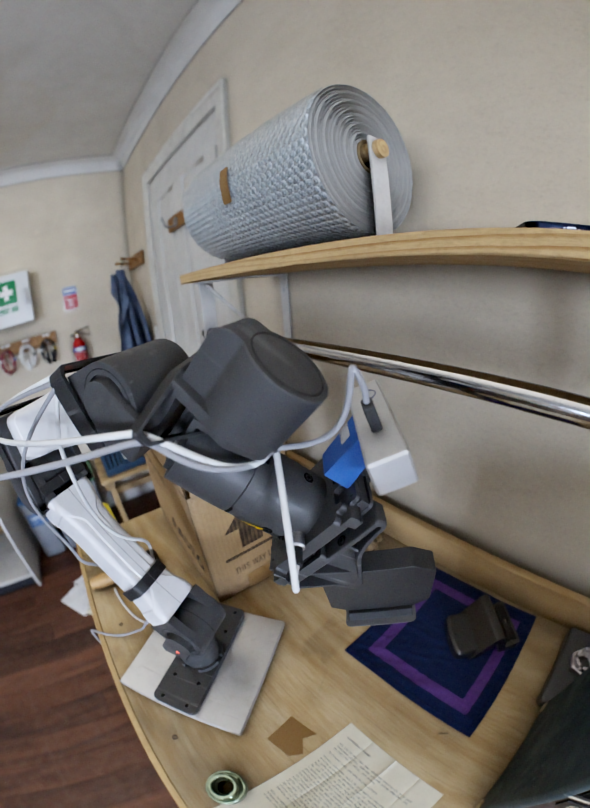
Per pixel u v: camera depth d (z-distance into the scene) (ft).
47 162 4.292
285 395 0.514
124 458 5.972
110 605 1.571
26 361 5.316
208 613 1.119
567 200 0.841
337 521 0.651
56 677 2.854
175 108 3.056
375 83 1.257
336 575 0.842
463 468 1.618
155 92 3.213
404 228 1.510
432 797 0.516
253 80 1.924
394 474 0.550
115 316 6.358
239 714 0.984
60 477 1.054
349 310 1.990
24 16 0.912
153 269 4.836
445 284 1.437
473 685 0.967
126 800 1.414
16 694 2.323
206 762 0.765
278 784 0.678
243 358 0.528
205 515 1.461
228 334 0.542
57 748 1.794
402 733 0.842
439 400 1.651
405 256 0.796
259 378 0.512
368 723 0.921
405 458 0.534
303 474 0.741
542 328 1.114
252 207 1.304
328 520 0.669
